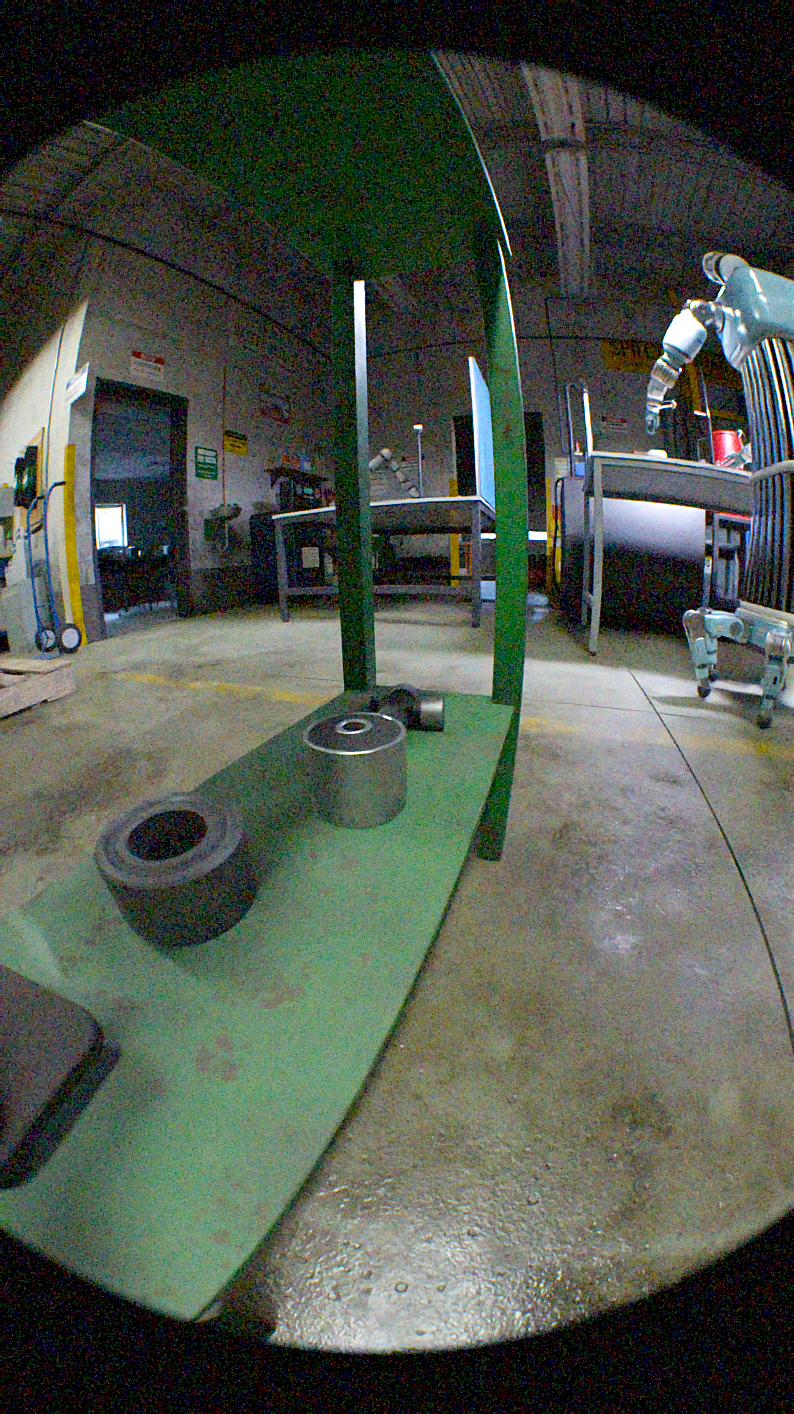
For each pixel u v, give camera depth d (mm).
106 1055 81
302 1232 91
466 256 268
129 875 128
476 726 354
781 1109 84
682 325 651
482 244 234
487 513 2160
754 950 250
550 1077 203
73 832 497
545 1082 200
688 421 3277
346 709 405
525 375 3904
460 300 3735
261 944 143
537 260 2840
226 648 1835
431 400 4479
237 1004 114
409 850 202
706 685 964
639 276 2530
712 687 1079
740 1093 122
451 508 1960
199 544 3309
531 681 1180
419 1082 215
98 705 1091
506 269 3139
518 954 331
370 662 463
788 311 313
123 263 1495
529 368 3845
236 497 3622
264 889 174
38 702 1148
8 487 2316
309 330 3975
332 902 168
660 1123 133
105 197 990
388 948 143
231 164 103
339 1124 74
